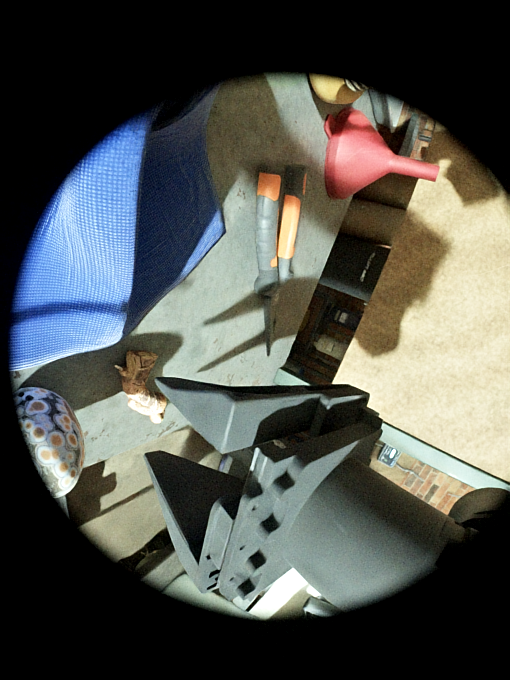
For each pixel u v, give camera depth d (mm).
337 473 95
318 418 116
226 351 264
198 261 176
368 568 67
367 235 1927
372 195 1910
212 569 93
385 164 274
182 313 186
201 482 137
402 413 366
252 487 80
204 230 167
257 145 173
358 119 249
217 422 86
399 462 2150
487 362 316
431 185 335
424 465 2078
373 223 1829
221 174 159
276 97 162
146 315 157
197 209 154
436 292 342
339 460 99
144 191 119
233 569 79
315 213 311
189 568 96
